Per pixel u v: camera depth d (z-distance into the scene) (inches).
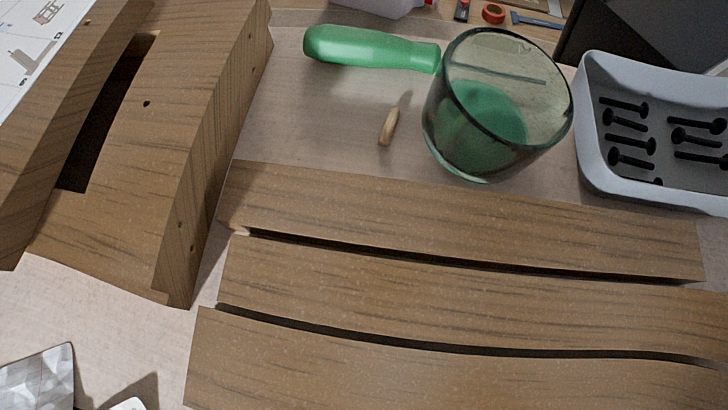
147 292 7.81
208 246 9.40
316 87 11.00
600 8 36.04
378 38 10.22
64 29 8.55
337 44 10.27
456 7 58.90
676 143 9.32
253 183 9.02
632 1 34.82
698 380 6.55
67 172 10.64
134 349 8.41
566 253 7.93
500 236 8.20
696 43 31.93
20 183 6.78
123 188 7.53
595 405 6.55
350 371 7.34
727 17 32.53
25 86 7.78
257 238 8.51
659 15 33.73
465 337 7.45
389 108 10.57
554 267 7.84
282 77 11.23
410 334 7.56
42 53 8.23
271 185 8.97
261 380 7.33
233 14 9.29
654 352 7.55
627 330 7.09
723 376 6.56
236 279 8.18
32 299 9.01
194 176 8.09
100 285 9.10
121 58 10.79
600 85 10.32
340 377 7.30
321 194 8.81
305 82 11.09
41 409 7.76
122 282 7.91
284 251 8.37
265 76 11.30
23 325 8.73
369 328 7.66
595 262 7.78
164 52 9.01
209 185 9.25
